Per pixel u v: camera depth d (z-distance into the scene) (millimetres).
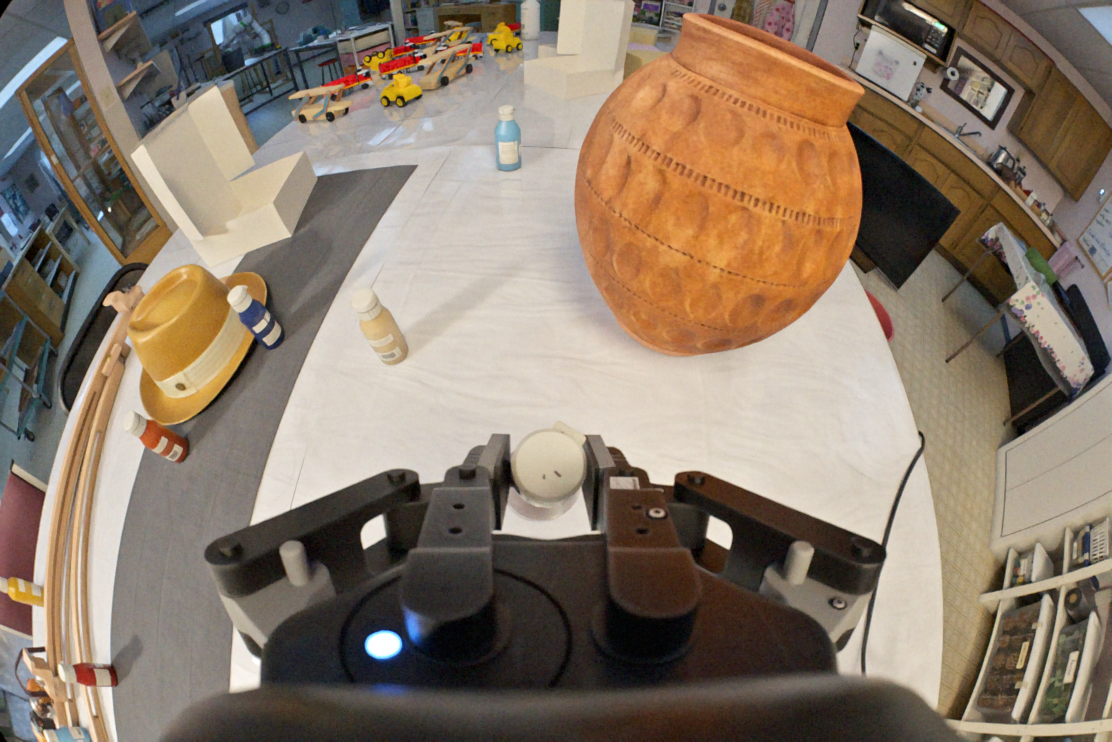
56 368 1079
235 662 204
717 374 400
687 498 89
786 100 158
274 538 53
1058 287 746
